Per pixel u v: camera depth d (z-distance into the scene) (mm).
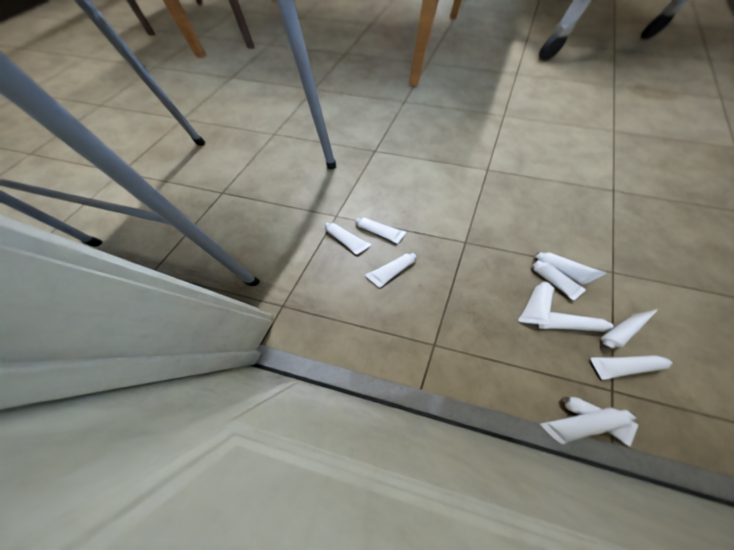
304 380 386
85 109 697
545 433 349
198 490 109
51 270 122
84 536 76
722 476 326
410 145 614
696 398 367
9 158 615
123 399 165
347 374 386
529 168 574
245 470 132
